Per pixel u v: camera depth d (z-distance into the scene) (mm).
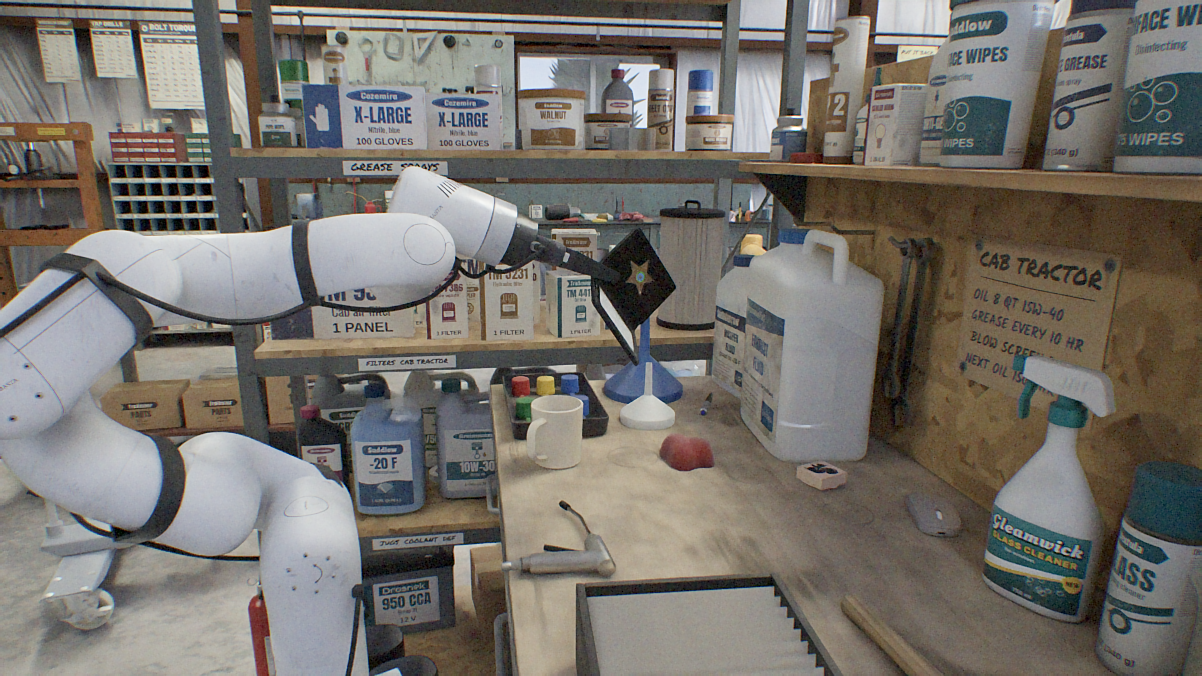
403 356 1536
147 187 4958
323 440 1715
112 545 2316
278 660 757
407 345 1540
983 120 836
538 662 701
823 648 589
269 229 5403
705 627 630
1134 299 771
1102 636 703
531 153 1474
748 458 1176
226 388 3230
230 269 679
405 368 1543
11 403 557
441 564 1932
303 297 691
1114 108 719
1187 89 594
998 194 964
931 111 999
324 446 1718
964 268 1035
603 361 1610
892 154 1066
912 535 940
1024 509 774
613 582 678
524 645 725
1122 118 648
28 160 4782
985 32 815
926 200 1116
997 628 756
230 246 687
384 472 1650
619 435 1269
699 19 1873
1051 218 877
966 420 1043
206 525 681
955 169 859
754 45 5624
